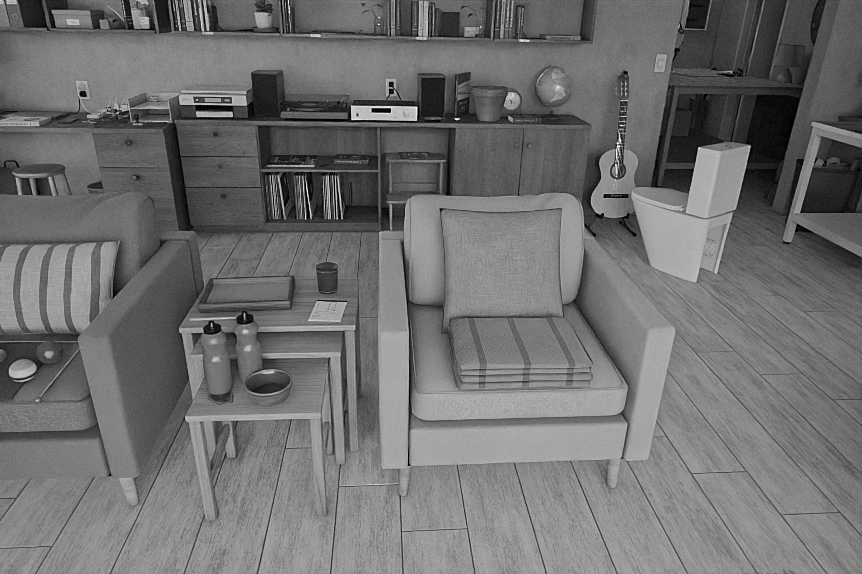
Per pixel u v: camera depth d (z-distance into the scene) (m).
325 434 2.067
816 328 3.188
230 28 4.099
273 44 4.161
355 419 2.154
